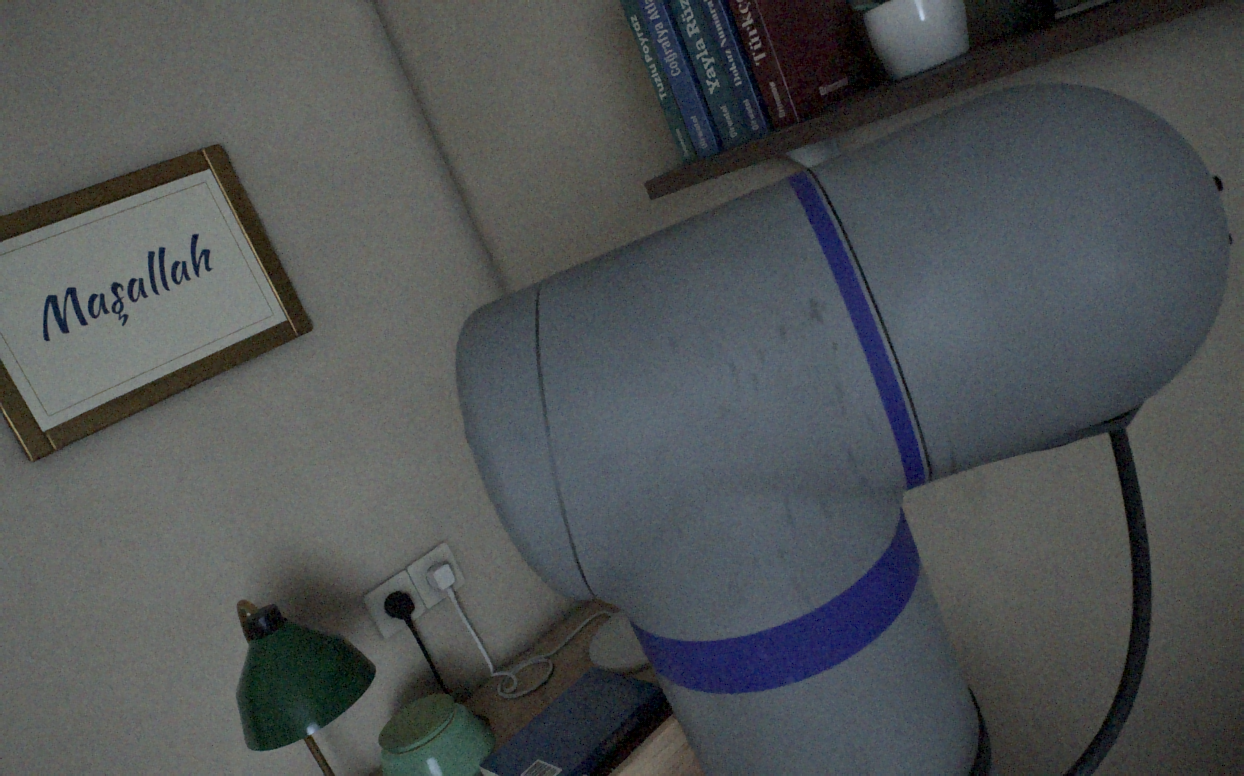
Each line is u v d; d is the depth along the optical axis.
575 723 1.306
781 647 0.368
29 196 1.273
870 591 0.374
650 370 0.337
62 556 1.272
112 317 1.308
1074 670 1.182
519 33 1.369
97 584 1.295
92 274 1.296
